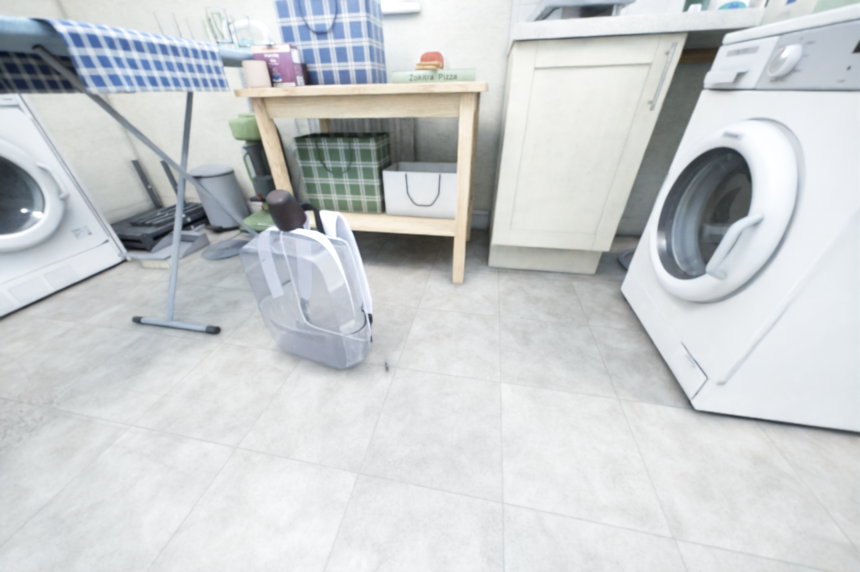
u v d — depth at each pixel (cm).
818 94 56.2
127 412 84.8
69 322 119.9
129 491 67.7
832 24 56.0
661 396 85.7
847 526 59.7
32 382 94.6
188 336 111.4
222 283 142.6
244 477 69.7
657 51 92.1
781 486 65.9
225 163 203.6
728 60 78.4
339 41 121.6
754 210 61.9
